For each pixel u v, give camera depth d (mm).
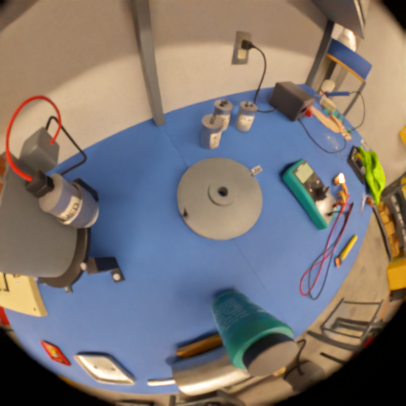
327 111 496
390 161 657
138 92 320
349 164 320
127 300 165
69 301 132
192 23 227
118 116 341
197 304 170
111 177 299
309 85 634
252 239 232
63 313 106
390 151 635
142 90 321
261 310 94
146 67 238
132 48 223
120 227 242
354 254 166
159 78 318
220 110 317
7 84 81
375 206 883
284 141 364
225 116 330
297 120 424
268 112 434
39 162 118
